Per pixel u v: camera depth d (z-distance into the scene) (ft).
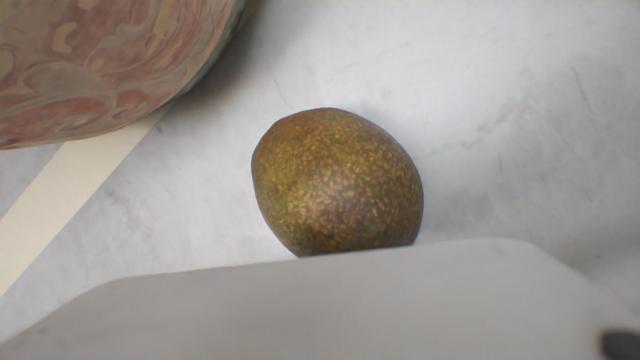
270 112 0.806
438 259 0.224
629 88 0.663
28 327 0.204
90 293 0.244
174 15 0.523
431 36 0.723
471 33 0.708
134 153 0.886
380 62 0.748
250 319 0.180
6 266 1.002
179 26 0.545
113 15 0.431
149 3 0.466
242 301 0.201
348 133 0.571
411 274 0.207
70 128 0.569
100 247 0.933
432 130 0.740
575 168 0.694
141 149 0.881
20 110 0.441
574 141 0.690
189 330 0.177
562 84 0.684
